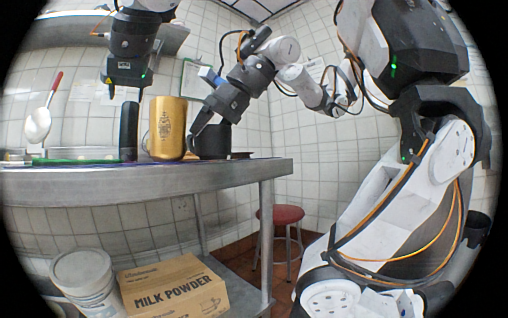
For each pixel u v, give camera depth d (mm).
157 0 95
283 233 1273
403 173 130
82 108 417
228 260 950
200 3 857
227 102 270
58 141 325
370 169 773
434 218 221
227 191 1011
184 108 242
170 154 222
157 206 684
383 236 151
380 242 152
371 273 122
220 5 1016
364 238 167
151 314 176
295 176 1208
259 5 1103
